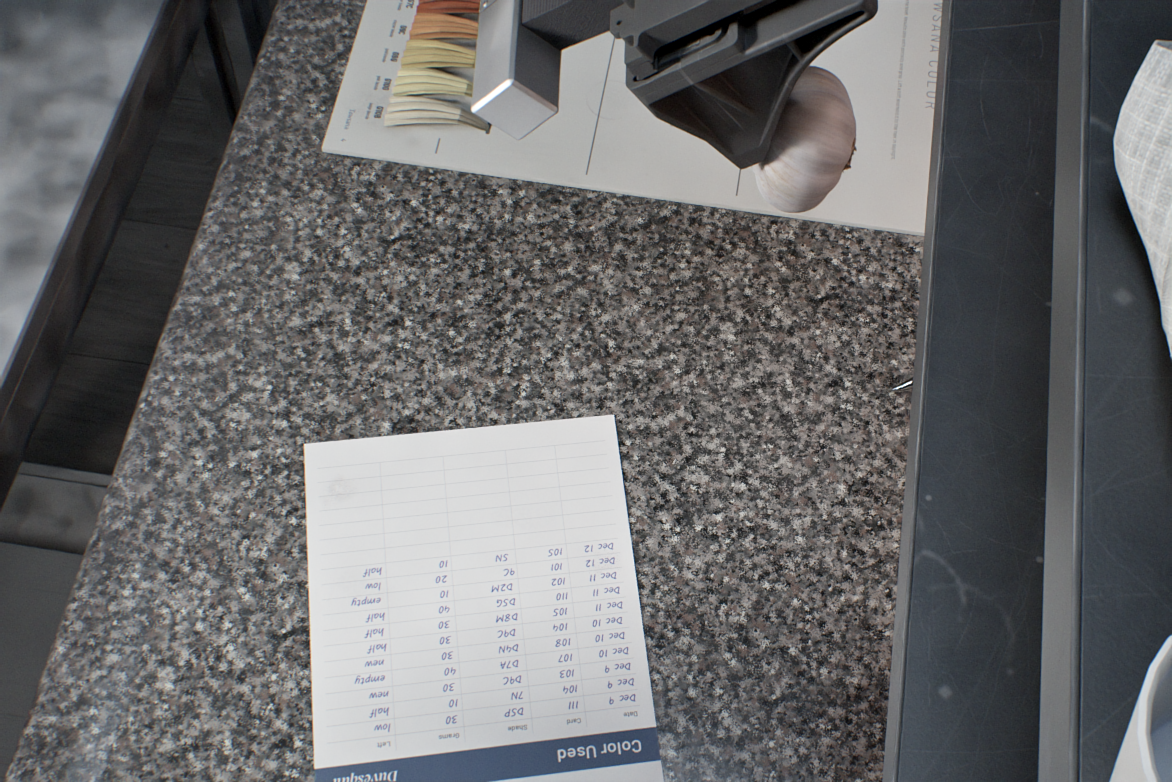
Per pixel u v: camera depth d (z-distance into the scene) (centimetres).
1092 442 27.3
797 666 75.7
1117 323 28.5
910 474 47.5
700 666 75.3
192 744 71.8
